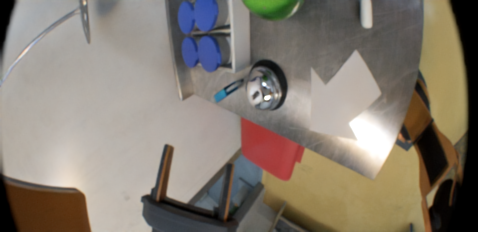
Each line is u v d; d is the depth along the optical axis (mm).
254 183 2037
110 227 315
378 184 716
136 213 419
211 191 3625
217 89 361
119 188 350
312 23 161
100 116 272
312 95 202
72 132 198
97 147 274
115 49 268
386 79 105
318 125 211
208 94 396
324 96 188
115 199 337
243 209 1621
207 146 688
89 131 247
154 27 342
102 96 268
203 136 647
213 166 776
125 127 347
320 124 208
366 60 123
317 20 154
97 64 235
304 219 1567
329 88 178
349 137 175
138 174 411
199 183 710
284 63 218
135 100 358
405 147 394
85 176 239
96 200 271
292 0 109
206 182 758
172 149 167
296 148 551
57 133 152
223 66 250
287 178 647
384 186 662
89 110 240
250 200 1712
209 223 128
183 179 606
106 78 267
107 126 295
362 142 159
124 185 367
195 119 582
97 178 277
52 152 134
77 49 173
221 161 825
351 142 175
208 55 213
